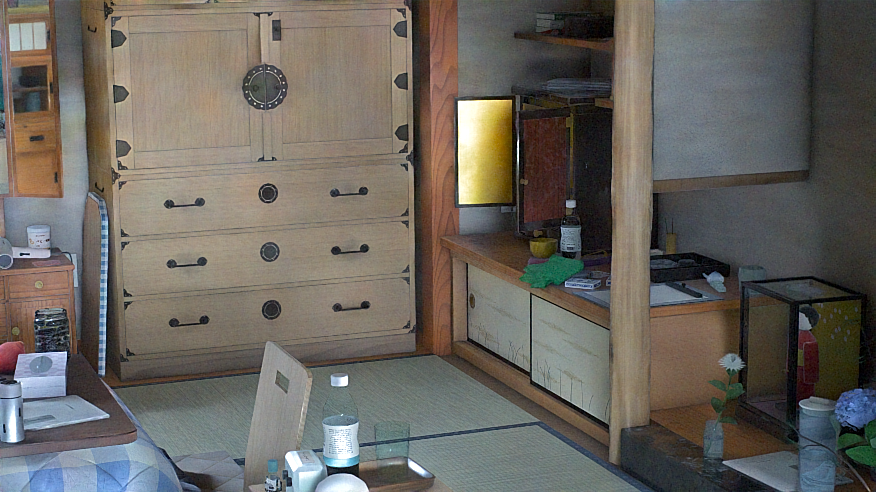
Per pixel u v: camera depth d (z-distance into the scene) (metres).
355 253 5.806
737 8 4.546
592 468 4.625
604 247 5.511
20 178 5.673
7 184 5.676
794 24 4.620
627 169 4.487
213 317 5.657
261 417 4.172
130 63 5.415
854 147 4.511
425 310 5.974
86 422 3.629
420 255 6.023
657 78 4.492
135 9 5.387
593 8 5.915
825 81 4.615
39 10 5.546
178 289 5.596
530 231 5.749
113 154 5.440
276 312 5.735
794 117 4.670
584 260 5.301
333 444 2.987
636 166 4.482
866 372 4.537
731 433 4.527
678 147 4.551
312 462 2.853
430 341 5.950
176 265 5.548
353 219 5.783
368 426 5.047
